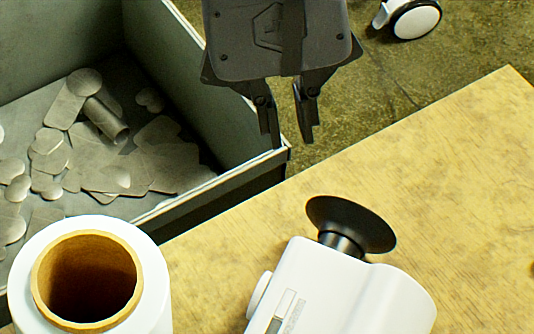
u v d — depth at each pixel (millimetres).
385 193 1104
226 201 1462
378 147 1138
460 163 1118
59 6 1721
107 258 832
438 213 1085
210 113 1630
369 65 2297
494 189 1097
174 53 1662
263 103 877
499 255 1051
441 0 2391
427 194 1099
